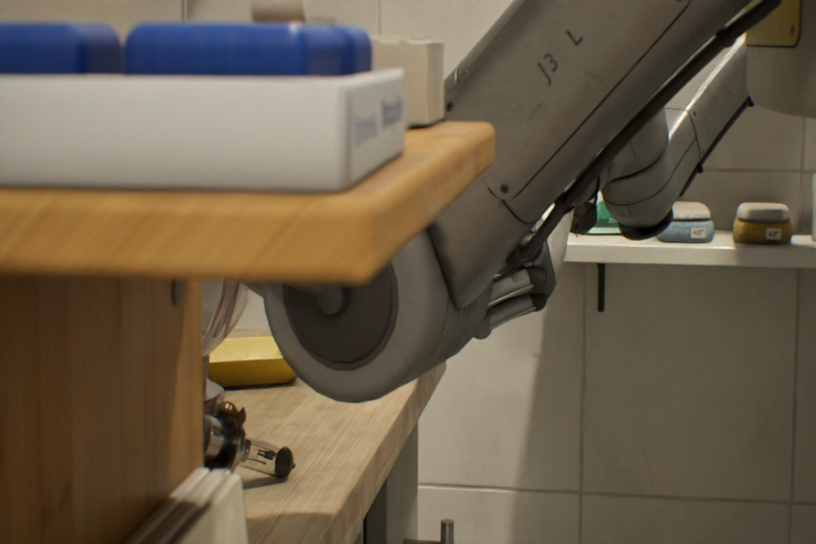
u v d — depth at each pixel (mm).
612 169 1276
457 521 1876
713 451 1820
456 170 363
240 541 473
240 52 259
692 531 1834
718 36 730
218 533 450
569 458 1847
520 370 1844
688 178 1383
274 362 1180
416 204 295
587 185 773
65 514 371
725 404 1812
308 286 768
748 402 1807
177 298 457
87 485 386
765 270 1788
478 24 1806
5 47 266
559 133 733
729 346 1803
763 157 1774
